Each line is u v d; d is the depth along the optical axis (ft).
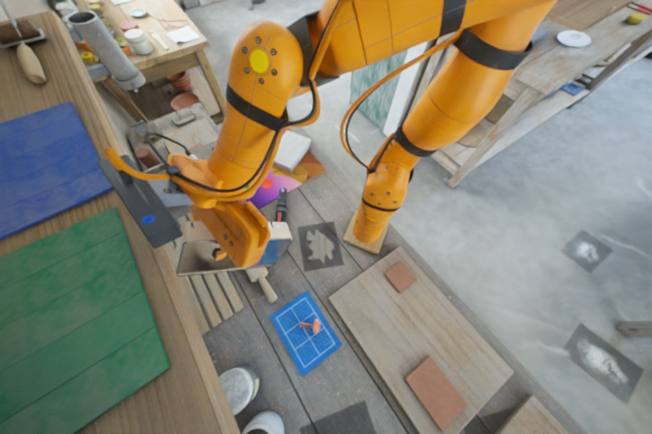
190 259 1.365
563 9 3.320
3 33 1.507
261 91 0.790
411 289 2.346
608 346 4.582
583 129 7.112
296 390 2.022
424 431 1.862
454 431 1.863
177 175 0.912
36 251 0.942
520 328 4.703
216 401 0.735
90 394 0.733
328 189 2.952
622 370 4.417
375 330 2.181
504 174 6.409
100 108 1.383
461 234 5.619
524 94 3.934
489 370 2.039
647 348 4.574
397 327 2.191
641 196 6.054
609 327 4.726
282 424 1.896
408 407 1.926
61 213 1.032
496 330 4.686
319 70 0.916
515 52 0.900
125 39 4.867
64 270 0.906
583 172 6.408
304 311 2.299
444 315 2.235
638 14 4.120
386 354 2.093
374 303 2.289
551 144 6.871
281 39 0.715
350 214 2.790
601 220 5.763
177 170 0.916
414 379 1.988
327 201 2.873
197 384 0.748
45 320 0.828
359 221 2.278
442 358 2.077
